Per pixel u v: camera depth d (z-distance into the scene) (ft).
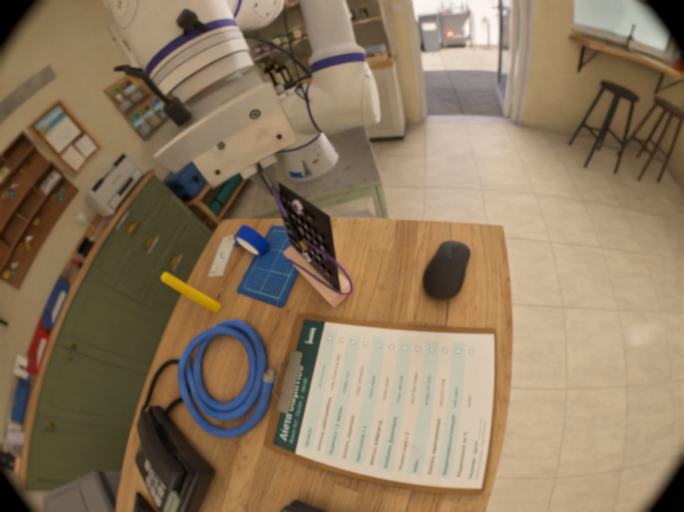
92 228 3.325
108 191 2.885
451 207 4.277
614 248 2.544
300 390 0.992
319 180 2.305
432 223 1.297
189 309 1.530
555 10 1.981
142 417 0.904
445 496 0.564
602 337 2.046
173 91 0.433
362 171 2.178
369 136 6.036
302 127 1.880
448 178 4.725
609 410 1.472
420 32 11.973
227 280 1.559
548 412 1.939
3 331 1.337
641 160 2.958
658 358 1.313
